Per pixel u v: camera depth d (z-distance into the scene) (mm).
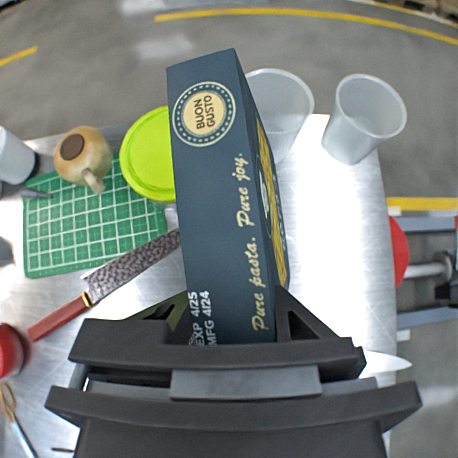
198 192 111
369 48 1512
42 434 326
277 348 70
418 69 1480
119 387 70
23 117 1485
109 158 392
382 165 1345
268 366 66
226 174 108
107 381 79
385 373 338
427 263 1028
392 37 1540
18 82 1560
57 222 390
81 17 1667
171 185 322
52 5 1753
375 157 400
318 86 1446
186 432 56
